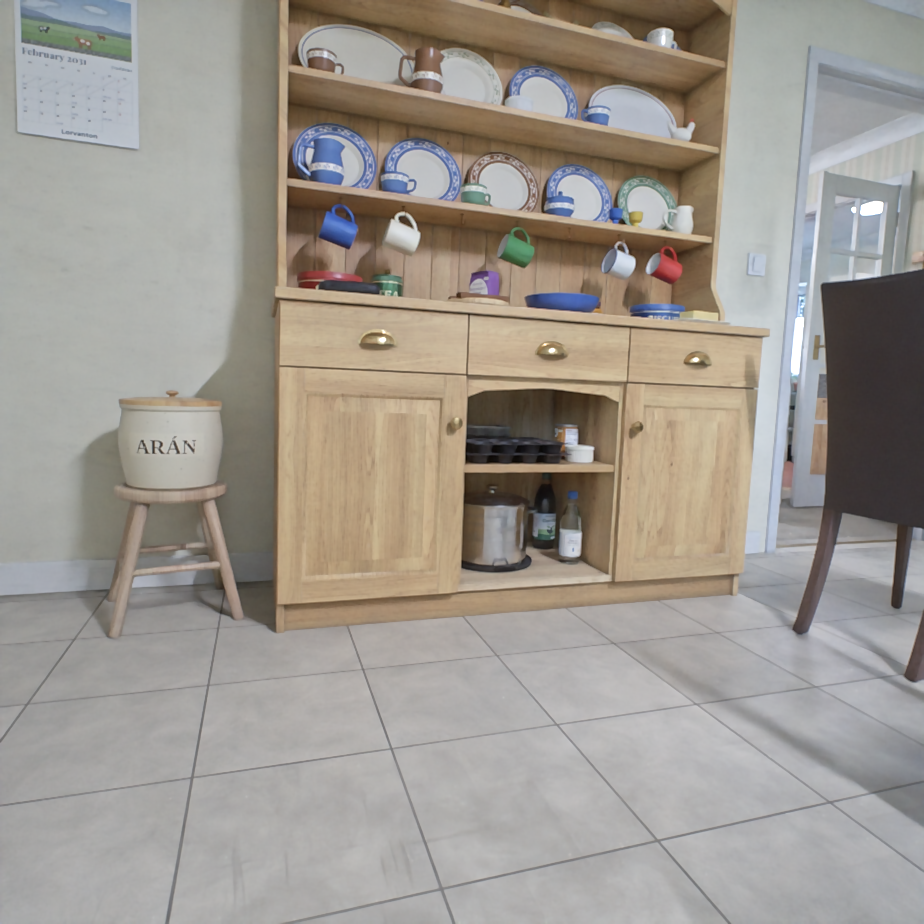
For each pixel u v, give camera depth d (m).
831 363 1.691
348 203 1.878
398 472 1.658
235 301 1.943
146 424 1.588
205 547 1.895
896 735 1.236
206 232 1.897
